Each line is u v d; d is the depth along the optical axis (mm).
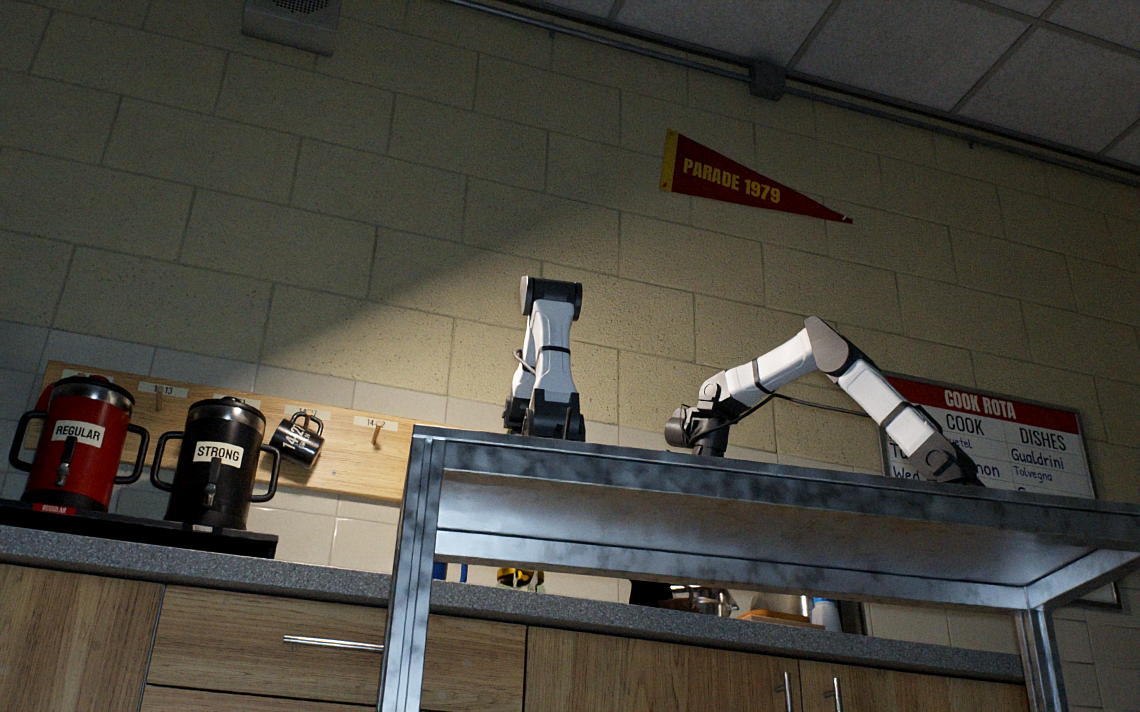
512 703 1641
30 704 1438
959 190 3417
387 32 2970
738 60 3362
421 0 3066
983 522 1330
